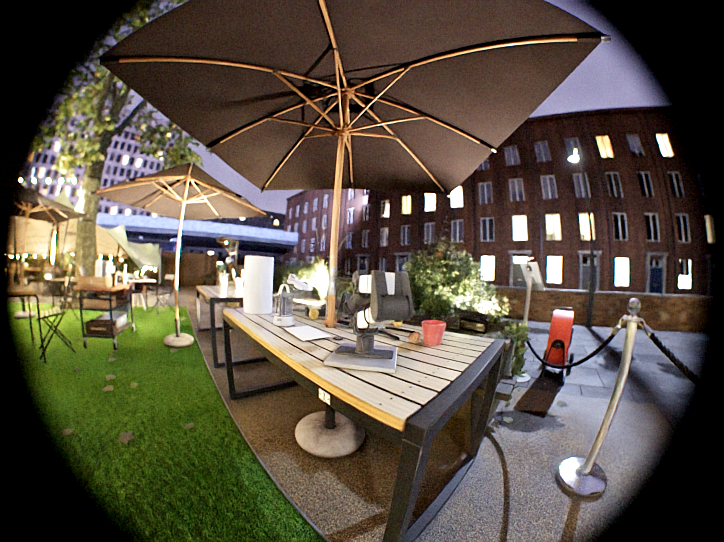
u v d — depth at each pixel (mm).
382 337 1066
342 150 1227
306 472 891
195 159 4770
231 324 1312
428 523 549
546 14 273
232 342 2860
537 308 4981
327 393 580
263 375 2021
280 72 908
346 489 797
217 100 915
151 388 1257
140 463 572
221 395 1497
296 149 1764
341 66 905
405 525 382
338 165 1223
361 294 825
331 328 1201
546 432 1013
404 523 374
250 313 1408
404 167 1919
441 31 546
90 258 2889
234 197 2843
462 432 1233
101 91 1879
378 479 873
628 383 1176
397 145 1696
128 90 2806
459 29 508
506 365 1449
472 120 1073
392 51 752
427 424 384
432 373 646
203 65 654
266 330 1047
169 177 2054
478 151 1325
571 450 761
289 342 902
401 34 607
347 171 2019
